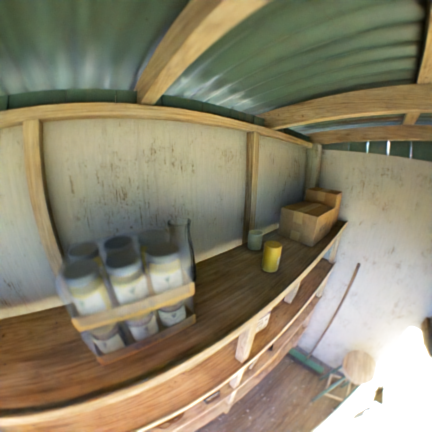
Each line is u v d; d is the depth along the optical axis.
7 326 0.202
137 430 0.222
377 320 0.807
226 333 0.331
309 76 0.409
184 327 0.339
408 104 0.274
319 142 1.043
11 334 0.189
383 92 0.327
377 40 0.174
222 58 0.368
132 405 0.304
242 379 0.645
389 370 0.580
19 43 0.114
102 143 0.379
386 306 0.764
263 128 0.688
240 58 0.353
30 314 0.271
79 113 0.295
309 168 1.106
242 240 0.825
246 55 0.338
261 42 0.285
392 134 0.639
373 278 0.863
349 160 0.926
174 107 0.480
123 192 0.447
